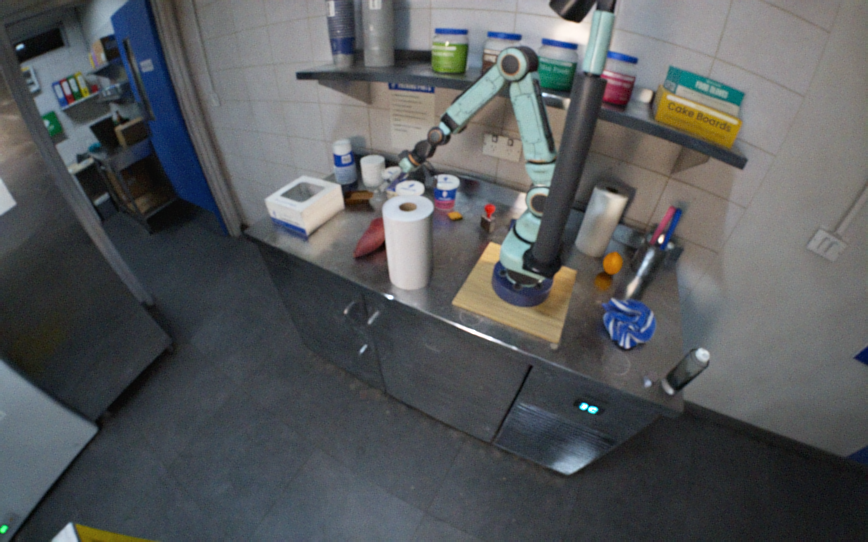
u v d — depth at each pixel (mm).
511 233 755
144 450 1199
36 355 812
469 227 1106
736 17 497
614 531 1093
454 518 1170
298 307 1301
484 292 868
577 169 501
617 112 607
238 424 1395
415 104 1143
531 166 629
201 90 1631
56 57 1715
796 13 395
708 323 1117
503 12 791
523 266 673
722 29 538
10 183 590
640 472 1278
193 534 977
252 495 1159
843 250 643
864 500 849
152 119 1902
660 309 856
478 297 854
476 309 824
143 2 1118
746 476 1173
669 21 600
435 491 1253
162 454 1208
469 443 1418
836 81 424
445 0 830
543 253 640
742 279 932
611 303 847
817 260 721
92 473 1031
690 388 1376
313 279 1061
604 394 745
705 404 1387
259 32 1177
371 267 945
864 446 900
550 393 850
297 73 909
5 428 665
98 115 2491
